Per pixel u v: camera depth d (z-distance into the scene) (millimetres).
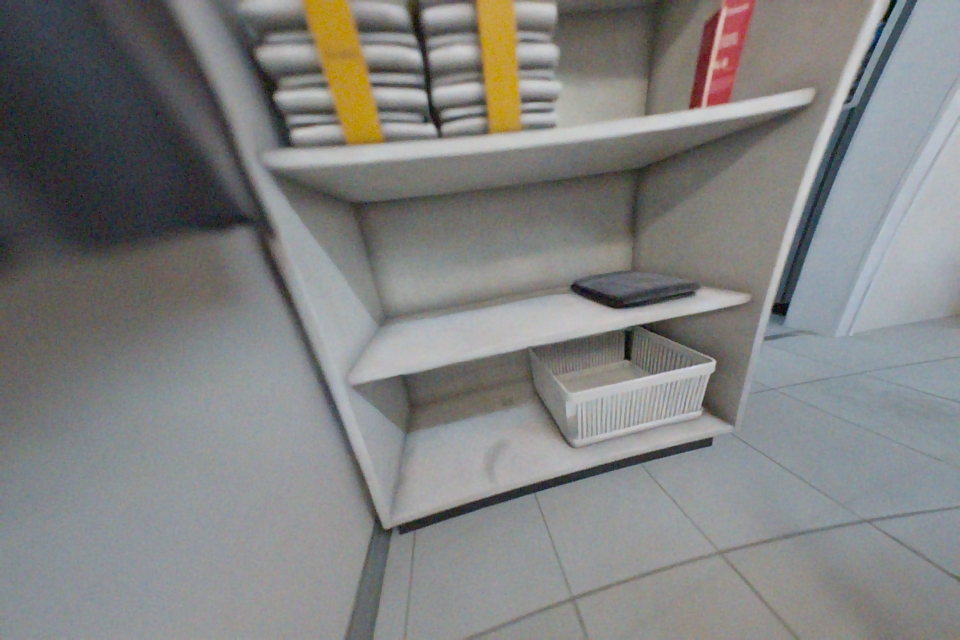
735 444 676
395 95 334
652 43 629
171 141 155
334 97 315
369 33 323
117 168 138
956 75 826
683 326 666
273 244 317
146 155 147
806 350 1021
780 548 489
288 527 304
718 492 576
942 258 1047
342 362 406
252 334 296
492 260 717
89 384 176
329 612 357
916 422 708
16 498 151
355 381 414
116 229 134
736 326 548
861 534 506
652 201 689
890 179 918
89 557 169
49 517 158
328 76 309
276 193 324
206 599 221
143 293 209
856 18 376
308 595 324
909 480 586
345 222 536
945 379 836
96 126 135
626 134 373
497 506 597
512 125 360
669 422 610
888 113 911
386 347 501
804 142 421
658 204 673
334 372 382
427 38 339
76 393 171
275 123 359
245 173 224
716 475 609
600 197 718
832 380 861
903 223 940
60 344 169
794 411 759
